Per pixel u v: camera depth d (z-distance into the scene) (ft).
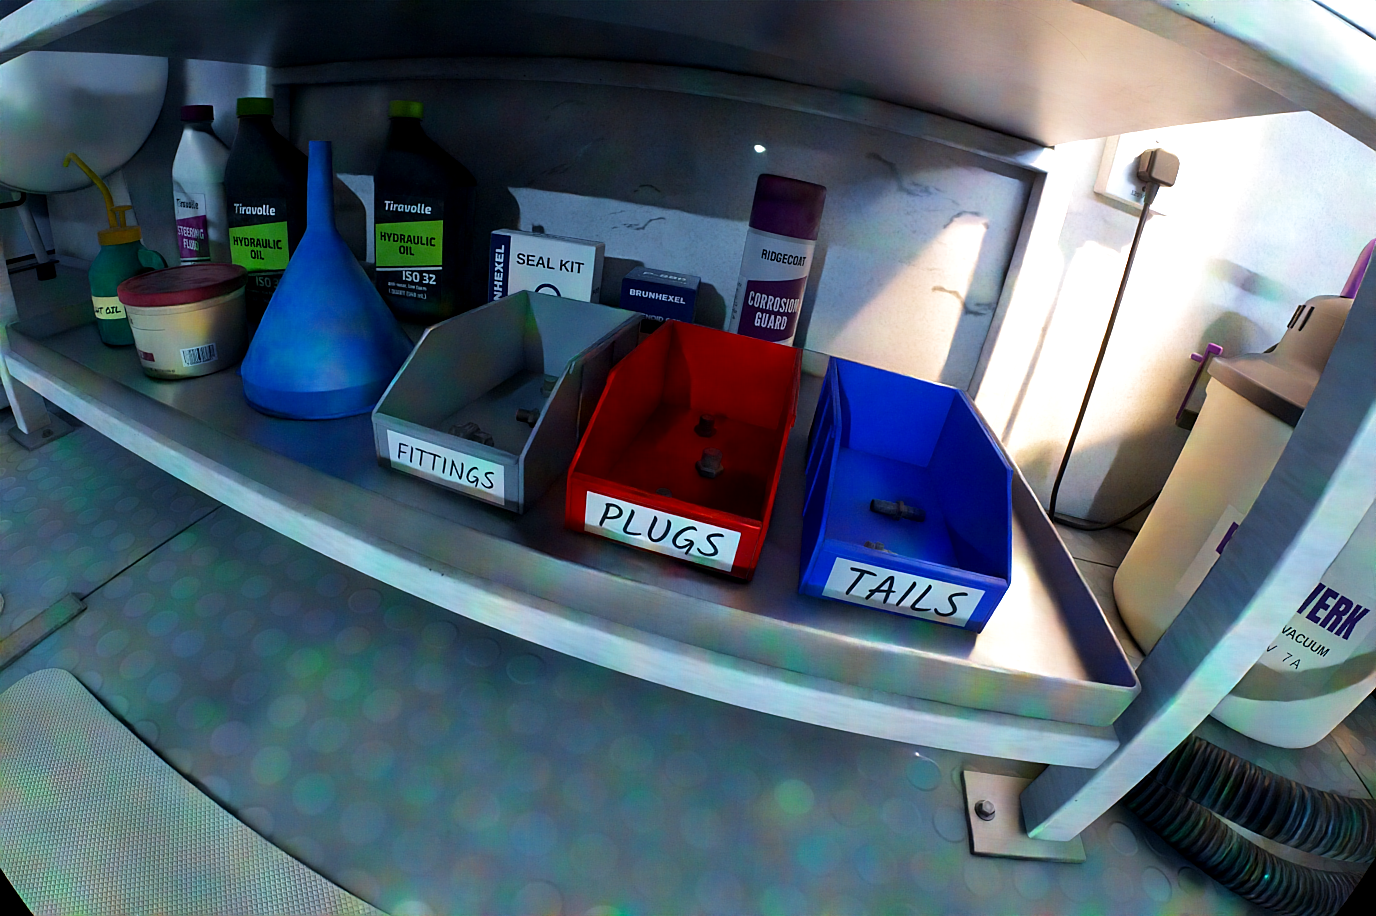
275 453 0.841
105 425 0.982
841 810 0.849
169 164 2.311
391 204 1.646
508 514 0.962
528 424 1.250
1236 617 0.517
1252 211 1.337
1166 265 1.516
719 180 1.806
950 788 0.896
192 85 2.069
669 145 1.791
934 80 1.093
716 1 0.881
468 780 0.798
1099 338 1.688
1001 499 0.893
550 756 0.876
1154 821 0.749
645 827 0.784
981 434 1.059
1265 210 1.317
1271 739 0.914
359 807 0.700
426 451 0.952
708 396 1.447
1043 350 1.764
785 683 0.739
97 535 1.002
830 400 1.096
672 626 0.760
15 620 0.712
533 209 1.996
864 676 0.722
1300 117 1.143
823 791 0.883
